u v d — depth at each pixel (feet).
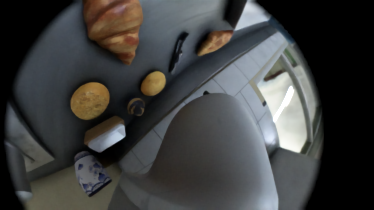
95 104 0.290
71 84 0.166
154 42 0.265
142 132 0.934
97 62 0.192
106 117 0.572
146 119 0.898
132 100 0.543
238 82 0.571
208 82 0.693
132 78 0.440
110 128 0.563
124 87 0.463
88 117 0.309
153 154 0.988
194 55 0.527
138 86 0.553
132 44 0.170
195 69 0.664
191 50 0.445
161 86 0.577
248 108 0.583
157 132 0.934
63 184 0.329
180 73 0.719
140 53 0.296
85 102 0.238
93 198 0.539
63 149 0.328
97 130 0.501
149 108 0.871
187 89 0.730
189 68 0.680
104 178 0.571
